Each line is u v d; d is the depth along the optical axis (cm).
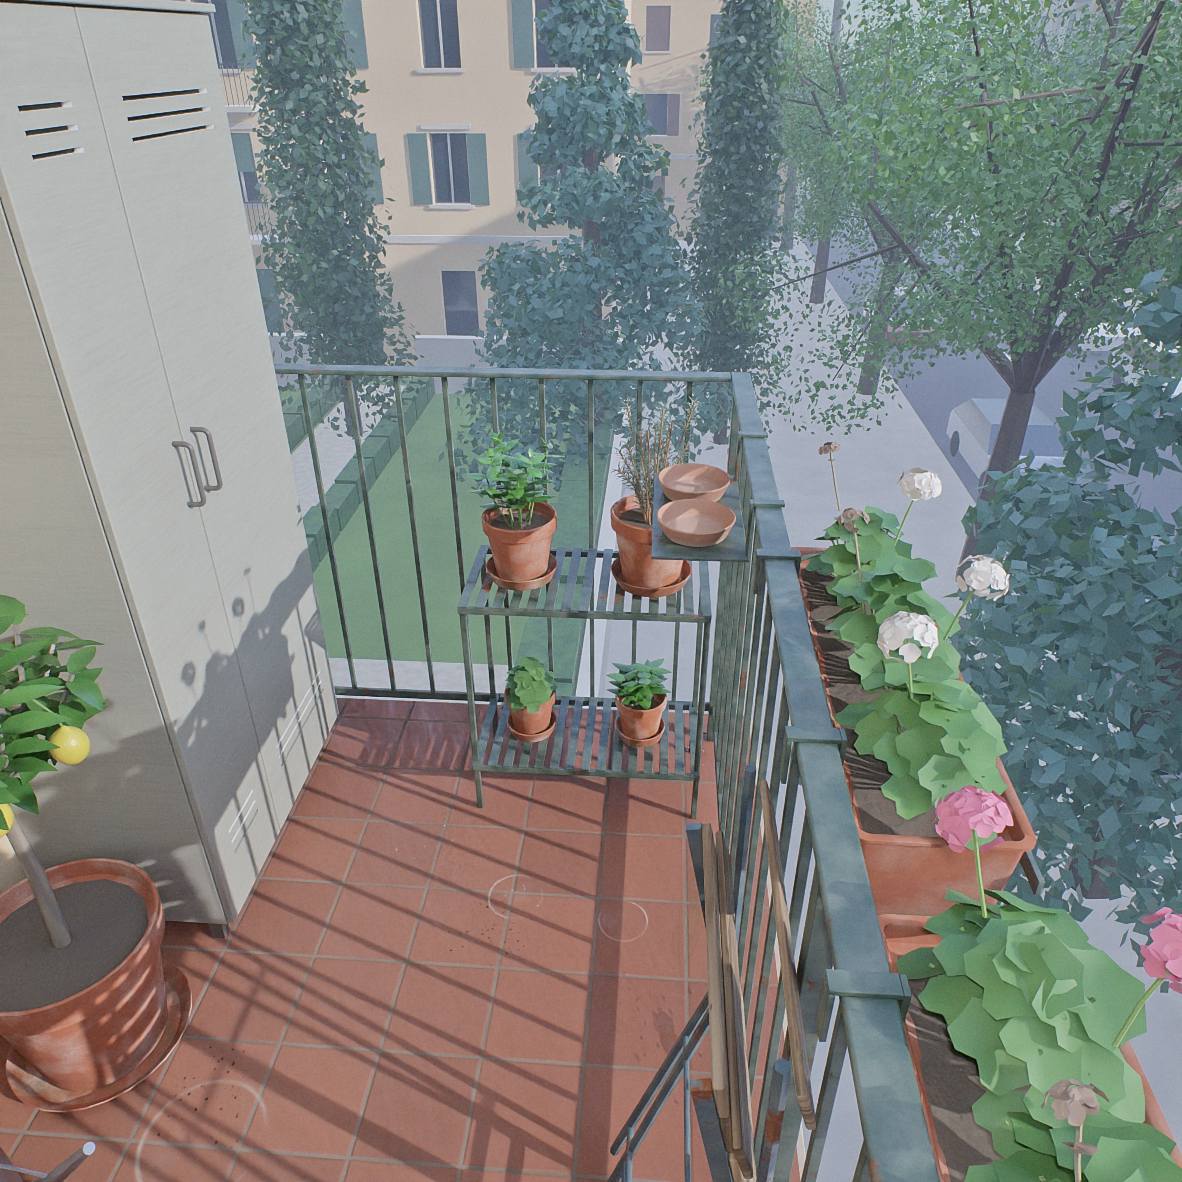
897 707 94.6
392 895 209.9
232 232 183.8
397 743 255.6
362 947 197.8
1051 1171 58.7
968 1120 68.8
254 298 194.7
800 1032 85.6
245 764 198.2
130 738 170.0
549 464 197.8
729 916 108.0
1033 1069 62.8
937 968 74.4
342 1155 160.8
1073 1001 63.8
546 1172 158.2
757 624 153.7
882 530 125.3
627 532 195.9
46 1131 164.6
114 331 145.4
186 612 170.9
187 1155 160.9
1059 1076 62.4
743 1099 90.5
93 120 138.2
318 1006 185.7
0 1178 147.5
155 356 157.4
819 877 81.0
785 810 112.8
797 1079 80.7
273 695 211.7
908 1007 70.6
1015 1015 63.9
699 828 113.2
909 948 81.7
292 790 225.0
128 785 176.4
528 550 201.2
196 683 175.6
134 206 149.7
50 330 130.5
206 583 178.1
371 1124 165.4
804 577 138.8
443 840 224.4
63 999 155.7
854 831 85.3
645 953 196.2
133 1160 160.2
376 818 230.9
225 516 185.0
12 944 165.4
